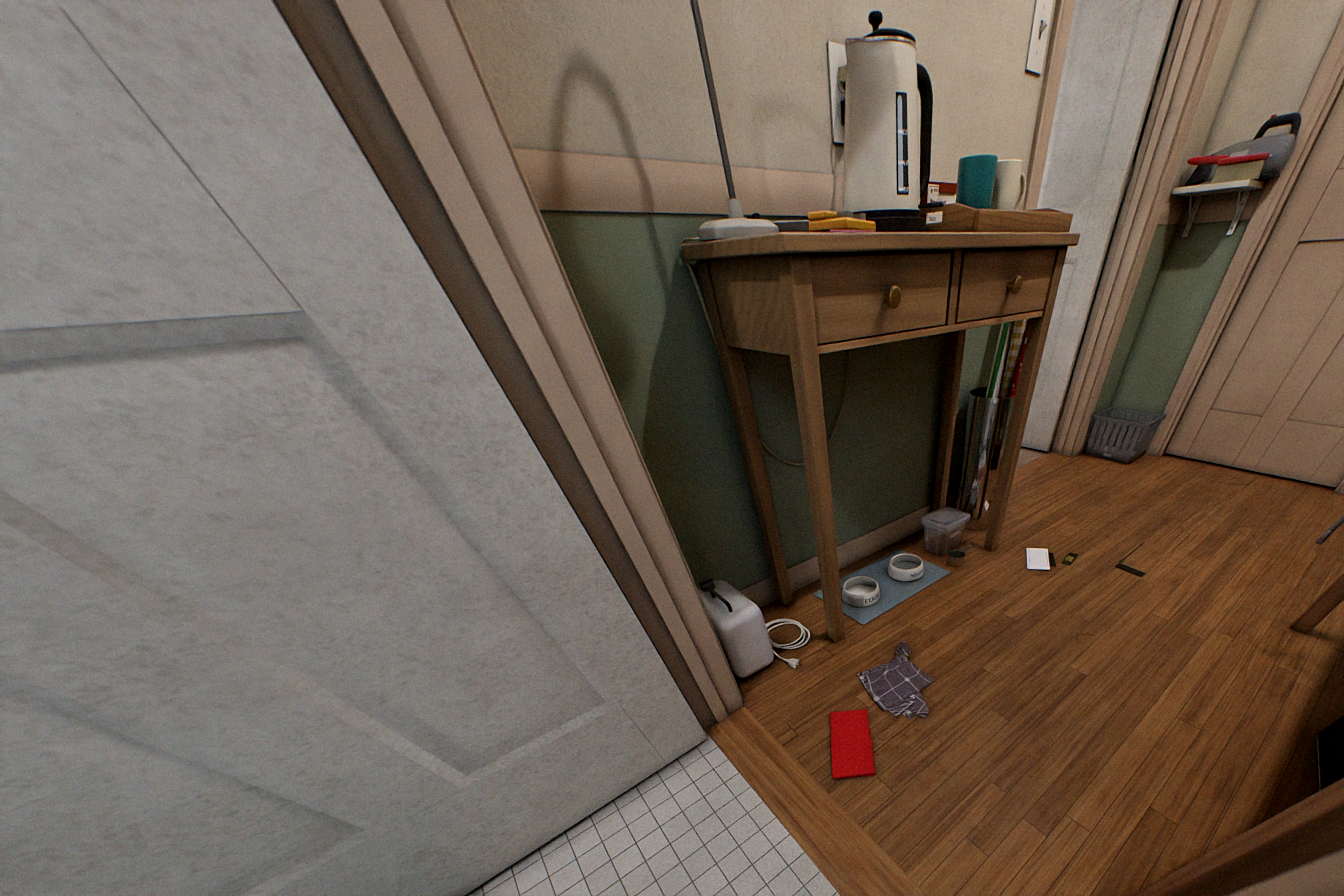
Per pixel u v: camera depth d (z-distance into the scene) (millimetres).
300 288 342
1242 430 2008
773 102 753
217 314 325
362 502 427
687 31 646
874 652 1204
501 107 575
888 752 957
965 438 1516
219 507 371
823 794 884
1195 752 930
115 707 387
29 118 254
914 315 822
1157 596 1354
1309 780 873
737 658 1057
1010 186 861
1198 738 957
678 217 752
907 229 771
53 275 280
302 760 500
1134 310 1943
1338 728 884
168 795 441
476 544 511
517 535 529
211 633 405
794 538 1331
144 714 401
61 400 304
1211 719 994
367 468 418
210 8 271
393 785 581
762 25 694
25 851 396
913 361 1266
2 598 325
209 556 381
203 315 321
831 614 1157
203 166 294
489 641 571
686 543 1098
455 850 695
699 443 984
